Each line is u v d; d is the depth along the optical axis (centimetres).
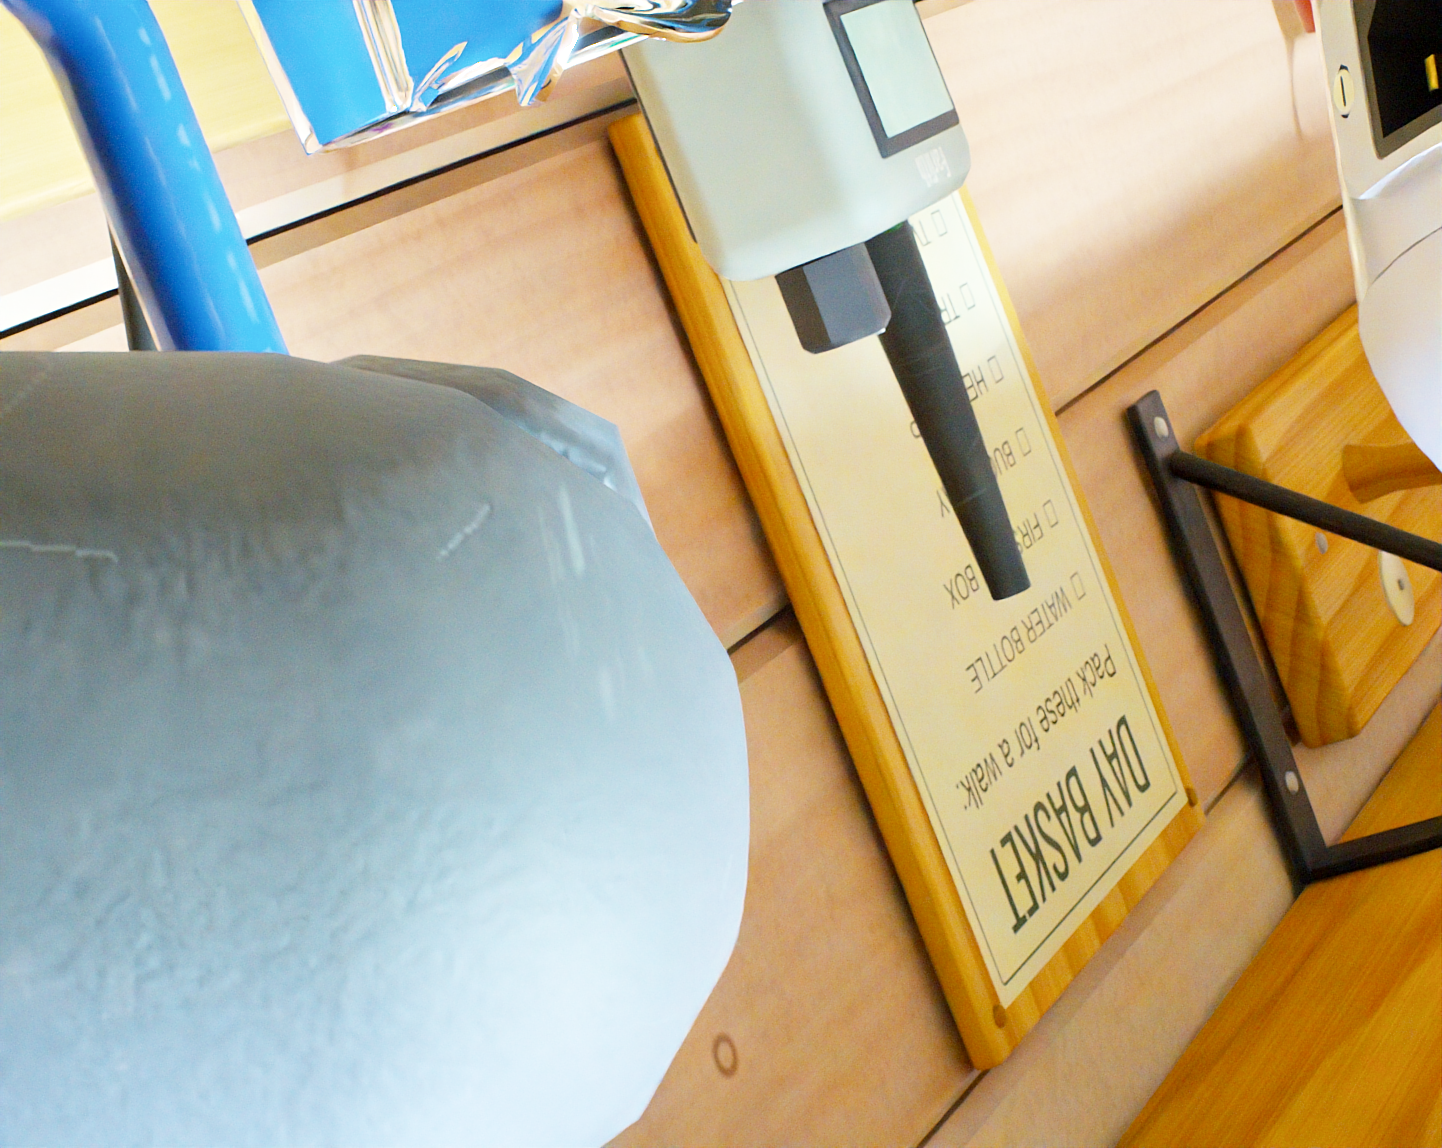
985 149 98.9
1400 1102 81.6
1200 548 102.6
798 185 57.2
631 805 6.7
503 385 7.8
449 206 73.1
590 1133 7.0
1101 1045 89.0
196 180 35.1
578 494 7.0
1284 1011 92.1
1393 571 112.1
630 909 6.7
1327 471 109.7
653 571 7.0
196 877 6.3
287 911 6.4
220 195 35.3
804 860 78.4
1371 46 38.6
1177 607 101.7
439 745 6.5
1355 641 107.6
